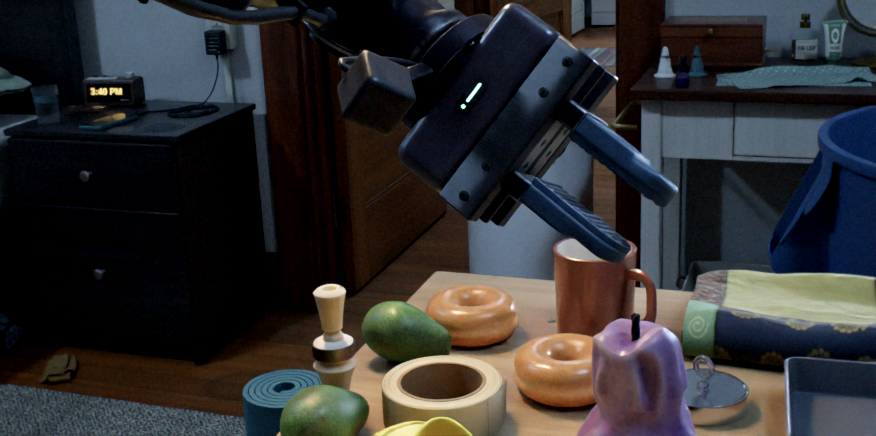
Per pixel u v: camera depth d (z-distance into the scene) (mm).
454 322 1066
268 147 3057
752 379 984
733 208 2647
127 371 2806
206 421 2510
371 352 1081
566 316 1070
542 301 1188
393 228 3506
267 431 1251
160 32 3079
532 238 2836
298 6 511
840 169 1599
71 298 2881
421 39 527
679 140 2236
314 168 3048
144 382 2738
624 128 2319
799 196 1788
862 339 962
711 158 2223
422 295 1223
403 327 1024
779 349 987
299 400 869
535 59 504
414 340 1024
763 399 946
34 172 2810
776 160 2179
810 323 991
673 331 1095
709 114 2200
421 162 521
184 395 2656
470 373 957
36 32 3118
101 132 2722
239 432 2452
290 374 1323
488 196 508
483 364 959
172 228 2705
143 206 2718
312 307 3126
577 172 2831
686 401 913
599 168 4502
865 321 1011
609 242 493
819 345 974
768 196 2610
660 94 2194
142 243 2750
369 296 3233
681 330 1096
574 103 500
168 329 2795
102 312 2857
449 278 1271
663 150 2253
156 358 2876
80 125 2768
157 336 2814
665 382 810
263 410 1245
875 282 1079
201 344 2814
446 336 1041
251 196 3025
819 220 1666
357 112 445
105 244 2792
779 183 2593
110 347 2932
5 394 2699
